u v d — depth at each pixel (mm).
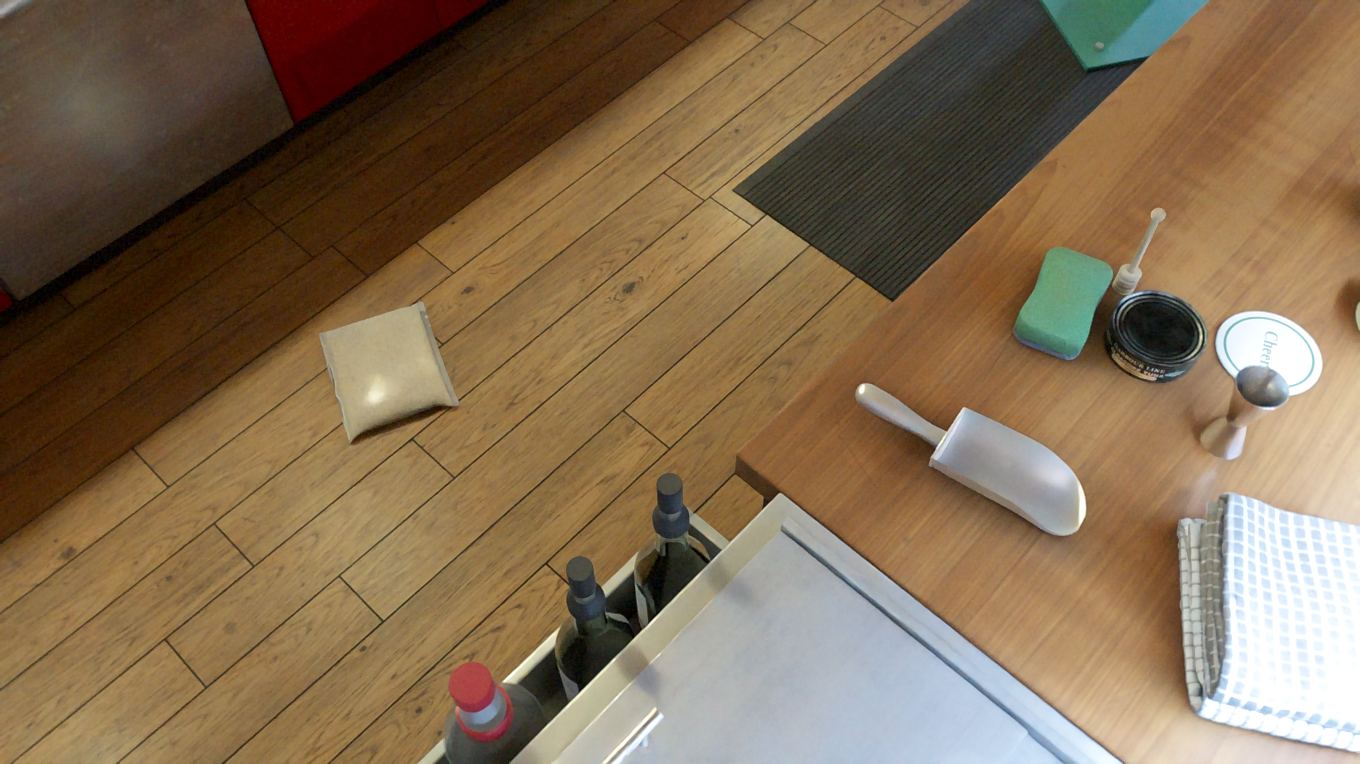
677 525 948
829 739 861
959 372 1057
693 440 1947
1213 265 1124
